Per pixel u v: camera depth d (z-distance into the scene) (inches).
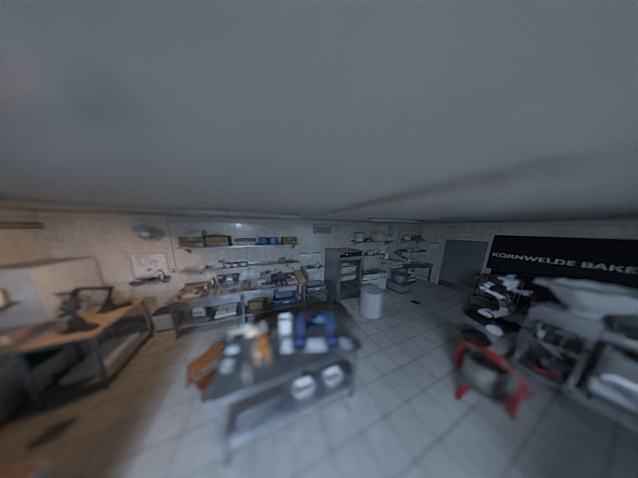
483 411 57.59
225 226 113.31
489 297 142.39
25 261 73.95
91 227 86.82
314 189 32.90
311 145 15.36
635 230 89.29
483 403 60.25
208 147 15.99
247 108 10.68
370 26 6.27
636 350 54.64
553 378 66.12
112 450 46.46
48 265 68.78
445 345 90.16
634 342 56.20
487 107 10.33
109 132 13.62
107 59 7.63
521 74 8.12
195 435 50.01
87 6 5.79
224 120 11.91
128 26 6.36
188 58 7.54
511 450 47.48
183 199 47.05
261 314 119.95
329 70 8.04
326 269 149.06
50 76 7.73
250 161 19.27
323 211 76.19
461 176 23.77
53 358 65.50
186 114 11.32
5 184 31.86
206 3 5.68
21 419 53.58
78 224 84.67
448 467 43.93
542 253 118.48
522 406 59.38
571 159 17.69
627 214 73.18
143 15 6.02
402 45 6.90
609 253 95.87
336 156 17.65
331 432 51.15
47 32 6.59
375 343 91.08
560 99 9.64
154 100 10.09
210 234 110.53
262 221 121.46
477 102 9.94
